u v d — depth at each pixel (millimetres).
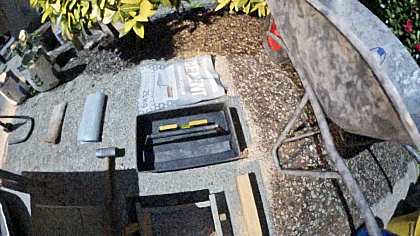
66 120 714
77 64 930
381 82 128
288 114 776
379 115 160
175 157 653
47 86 777
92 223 372
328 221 514
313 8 234
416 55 543
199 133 711
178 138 697
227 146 674
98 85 834
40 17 1822
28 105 754
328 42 244
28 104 759
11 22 1036
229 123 693
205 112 752
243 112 772
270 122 751
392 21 742
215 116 752
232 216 554
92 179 583
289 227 522
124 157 647
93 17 538
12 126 650
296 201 575
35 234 121
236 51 980
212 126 603
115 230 489
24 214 129
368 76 163
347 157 663
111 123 721
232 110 775
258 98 813
